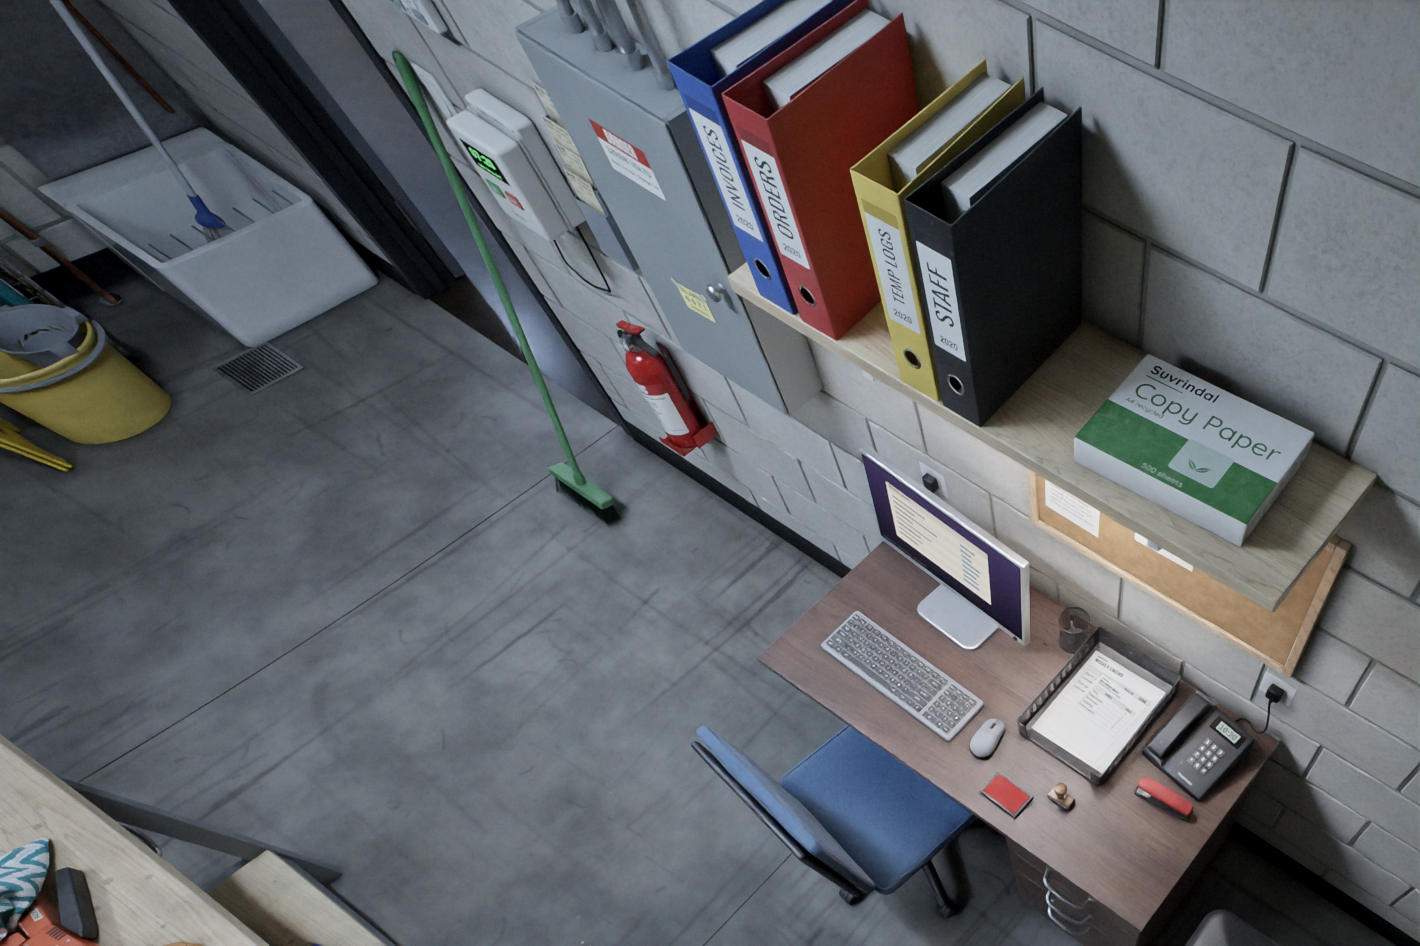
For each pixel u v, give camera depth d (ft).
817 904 8.811
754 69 3.969
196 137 11.725
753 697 9.796
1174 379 4.433
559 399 11.565
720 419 9.139
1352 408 4.218
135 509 10.619
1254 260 3.953
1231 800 6.763
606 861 8.964
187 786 9.234
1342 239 3.643
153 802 9.159
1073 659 7.080
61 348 10.296
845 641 7.246
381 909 8.732
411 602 10.212
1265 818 8.425
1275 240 3.845
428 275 12.048
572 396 11.594
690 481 11.068
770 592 10.396
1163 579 6.232
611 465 11.138
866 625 7.302
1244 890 8.958
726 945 8.623
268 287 11.495
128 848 5.920
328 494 10.808
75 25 10.134
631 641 10.067
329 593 10.232
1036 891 7.930
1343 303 3.848
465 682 9.797
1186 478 4.166
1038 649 7.311
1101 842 6.596
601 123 5.608
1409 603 4.988
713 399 8.856
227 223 12.018
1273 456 4.232
